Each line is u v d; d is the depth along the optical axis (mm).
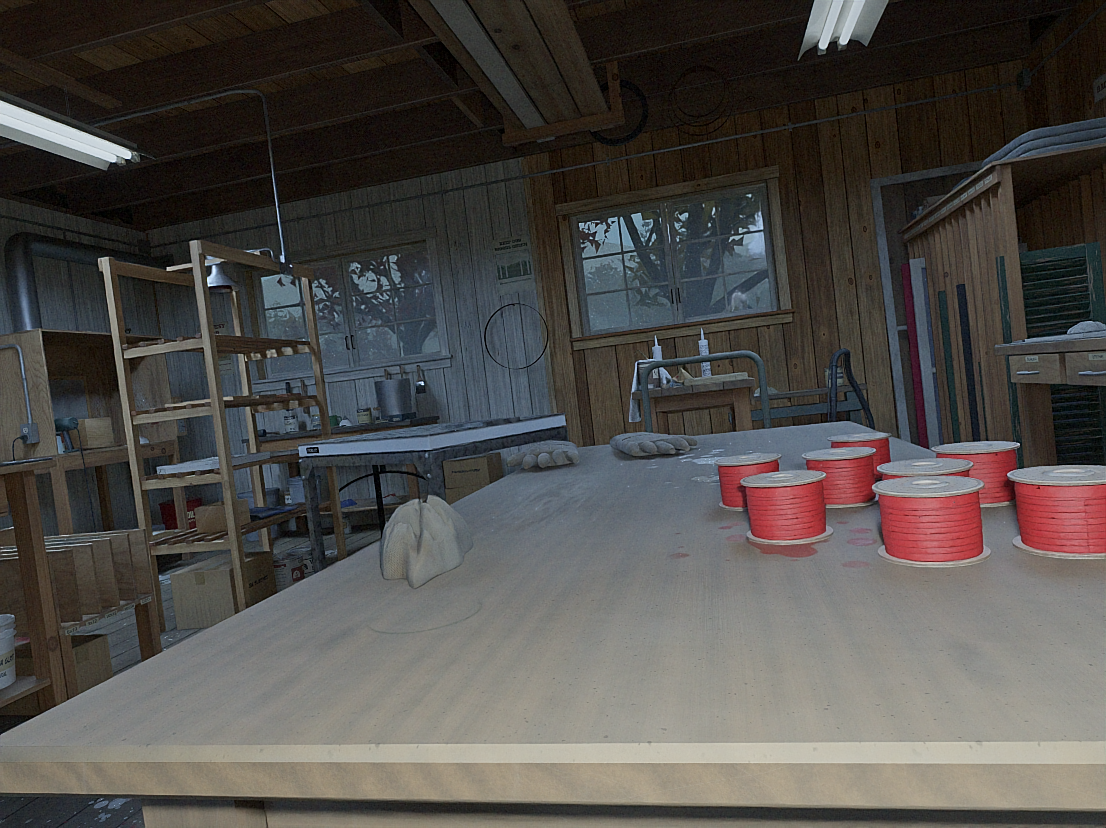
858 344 4818
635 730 274
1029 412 2919
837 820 309
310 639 435
